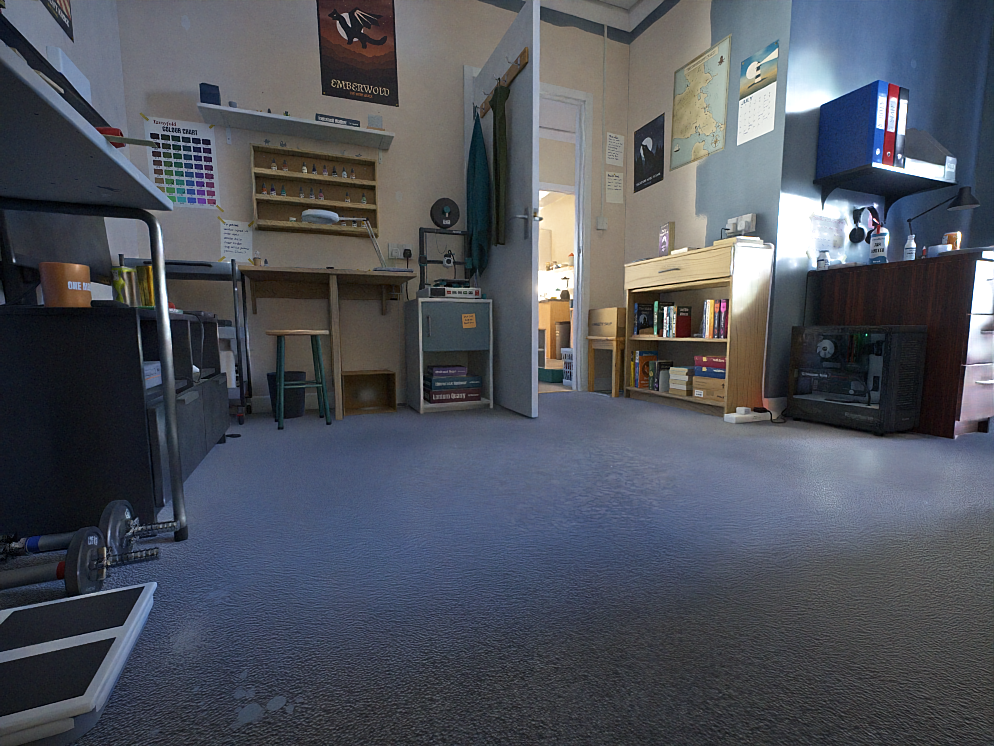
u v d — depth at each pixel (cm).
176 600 76.8
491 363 259.7
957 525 104.4
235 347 247.2
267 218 246.4
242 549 94.6
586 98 310.6
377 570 86.1
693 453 165.7
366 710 54.4
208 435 146.2
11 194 82.0
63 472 93.5
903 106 213.0
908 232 267.1
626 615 72.2
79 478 94.6
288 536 100.5
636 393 294.2
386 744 49.9
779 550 93.1
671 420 225.5
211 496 125.0
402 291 271.0
